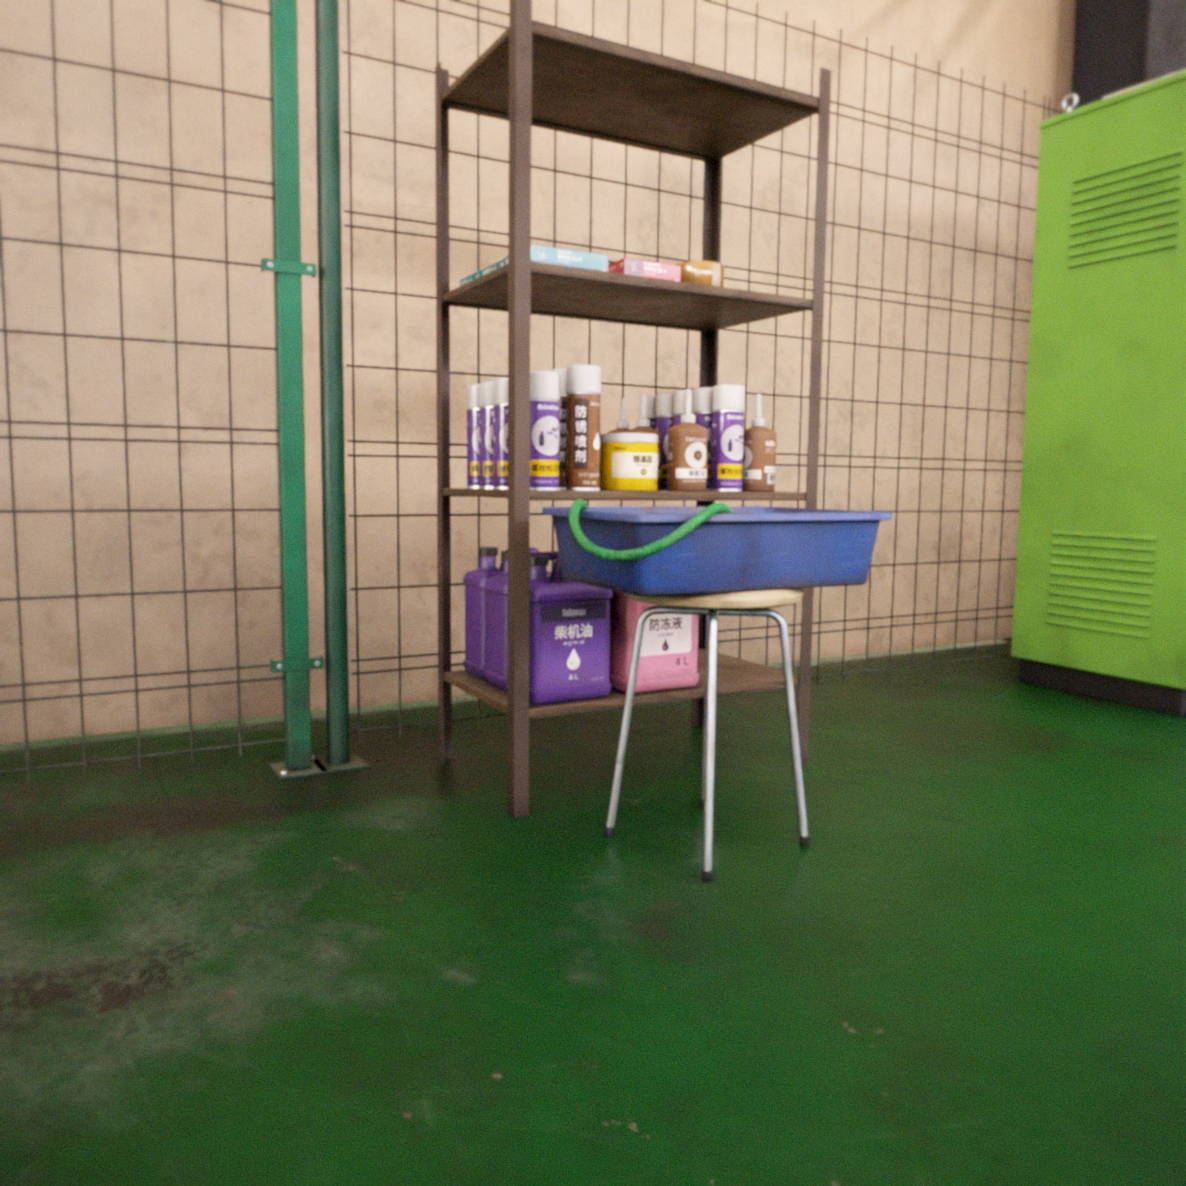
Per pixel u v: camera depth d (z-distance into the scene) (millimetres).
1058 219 2793
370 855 1564
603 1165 858
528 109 1617
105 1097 940
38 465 2110
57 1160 851
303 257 2336
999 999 1143
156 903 1375
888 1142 891
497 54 1701
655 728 2392
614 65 1742
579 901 1402
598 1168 854
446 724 2087
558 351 2692
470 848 1599
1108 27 3506
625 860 1556
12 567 2108
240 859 1539
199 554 2295
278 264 1871
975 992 1159
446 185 1964
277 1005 1113
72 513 1755
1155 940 1294
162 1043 1033
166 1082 966
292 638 1961
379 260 2423
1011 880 1490
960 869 1532
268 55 2247
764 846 1623
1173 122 2489
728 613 1594
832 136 3093
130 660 2247
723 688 1952
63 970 1182
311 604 2438
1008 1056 1028
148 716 2279
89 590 2188
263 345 2315
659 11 2738
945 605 3588
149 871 1486
